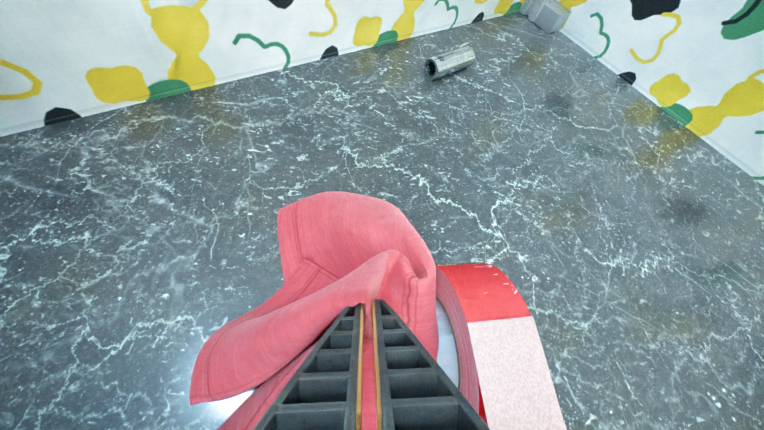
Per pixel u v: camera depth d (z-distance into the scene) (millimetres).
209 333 229
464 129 392
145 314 229
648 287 317
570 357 266
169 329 226
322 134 347
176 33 295
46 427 189
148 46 290
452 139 379
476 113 412
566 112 448
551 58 520
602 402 252
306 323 141
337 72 407
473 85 443
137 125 312
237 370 161
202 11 292
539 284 297
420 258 200
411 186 331
